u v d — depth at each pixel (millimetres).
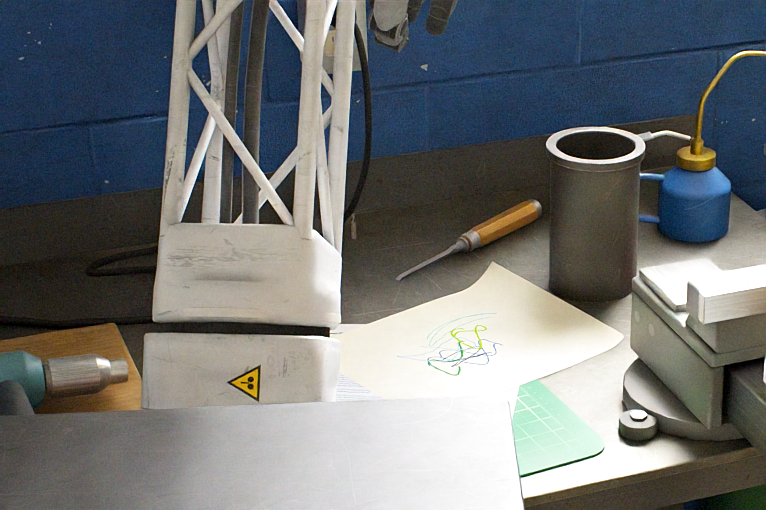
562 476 1807
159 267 1060
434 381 1959
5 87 2111
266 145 2270
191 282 1046
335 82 1148
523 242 2286
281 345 1041
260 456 874
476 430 900
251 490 848
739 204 2409
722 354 1815
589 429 1882
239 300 1040
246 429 896
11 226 2173
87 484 849
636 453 1849
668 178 2295
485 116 2377
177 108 1073
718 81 2256
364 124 2312
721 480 1899
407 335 2050
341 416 909
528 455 1834
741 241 2307
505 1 2322
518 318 2101
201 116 2220
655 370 1943
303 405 917
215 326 1045
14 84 2114
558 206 2111
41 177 2171
